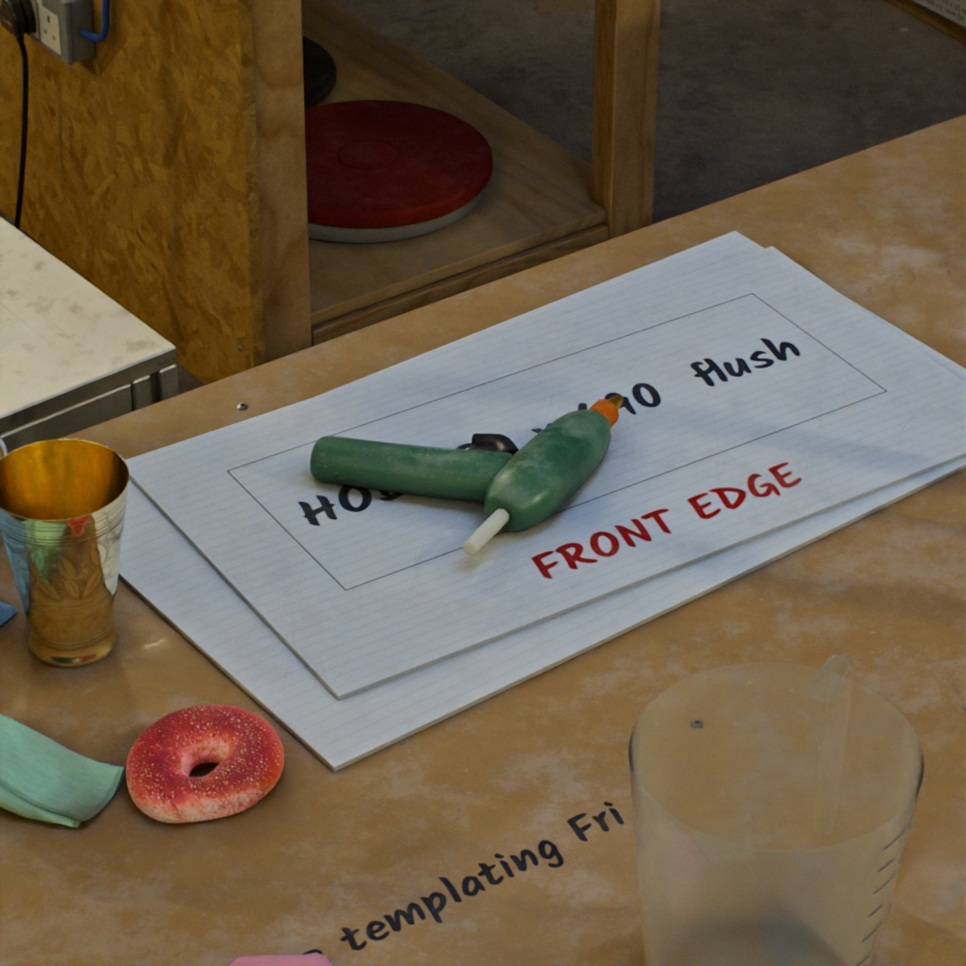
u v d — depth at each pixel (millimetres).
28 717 1733
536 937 1575
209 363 3481
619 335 2086
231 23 3146
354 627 1796
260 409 2018
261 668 1768
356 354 2079
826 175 2309
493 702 1747
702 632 1806
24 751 1688
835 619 1817
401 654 1773
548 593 1826
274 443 1968
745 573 1855
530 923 1585
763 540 1881
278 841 1641
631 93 3552
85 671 1771
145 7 3311
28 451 1758
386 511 1901
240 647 1785
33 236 3816
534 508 1863
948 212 2260
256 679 1759
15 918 1585
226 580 1842
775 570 1861
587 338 2082
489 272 3552
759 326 2097
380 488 1911
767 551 1871
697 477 1935
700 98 4386
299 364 2068
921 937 1573
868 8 4667
